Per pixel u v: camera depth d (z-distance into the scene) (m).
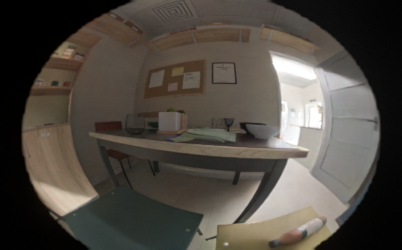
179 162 0.317
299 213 0.126
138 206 0.223
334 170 0.384
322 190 0.395
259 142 0.275
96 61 0.359
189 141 0.272
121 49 0.532
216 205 0.632
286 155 0.194
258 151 0.211
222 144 0.246
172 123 0.407
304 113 2.677
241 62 0.779
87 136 0.587
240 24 0.486
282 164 0.236
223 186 0.923
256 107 0.869
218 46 0.766
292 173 0.986
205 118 1.007
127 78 0.916
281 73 1.974
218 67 0.848
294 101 2.712
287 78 2.151
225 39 0.672
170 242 0.094
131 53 0.724
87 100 0.511
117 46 0.441
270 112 0.843
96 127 0.656
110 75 0.651
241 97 0.883
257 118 0.889
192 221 0.194
